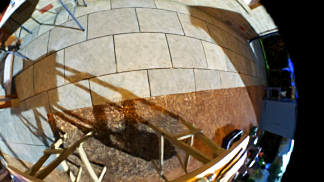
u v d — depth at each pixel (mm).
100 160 973
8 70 474
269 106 1050
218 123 1109
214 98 1030
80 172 879
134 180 1075
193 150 388
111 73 855
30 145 827
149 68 886
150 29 821
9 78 514
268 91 1069
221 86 1021
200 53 916
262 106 1398
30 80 720
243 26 638
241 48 999
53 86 792
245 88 1137
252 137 1232
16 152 784
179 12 803
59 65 768
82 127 895
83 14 691
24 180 145
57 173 941
